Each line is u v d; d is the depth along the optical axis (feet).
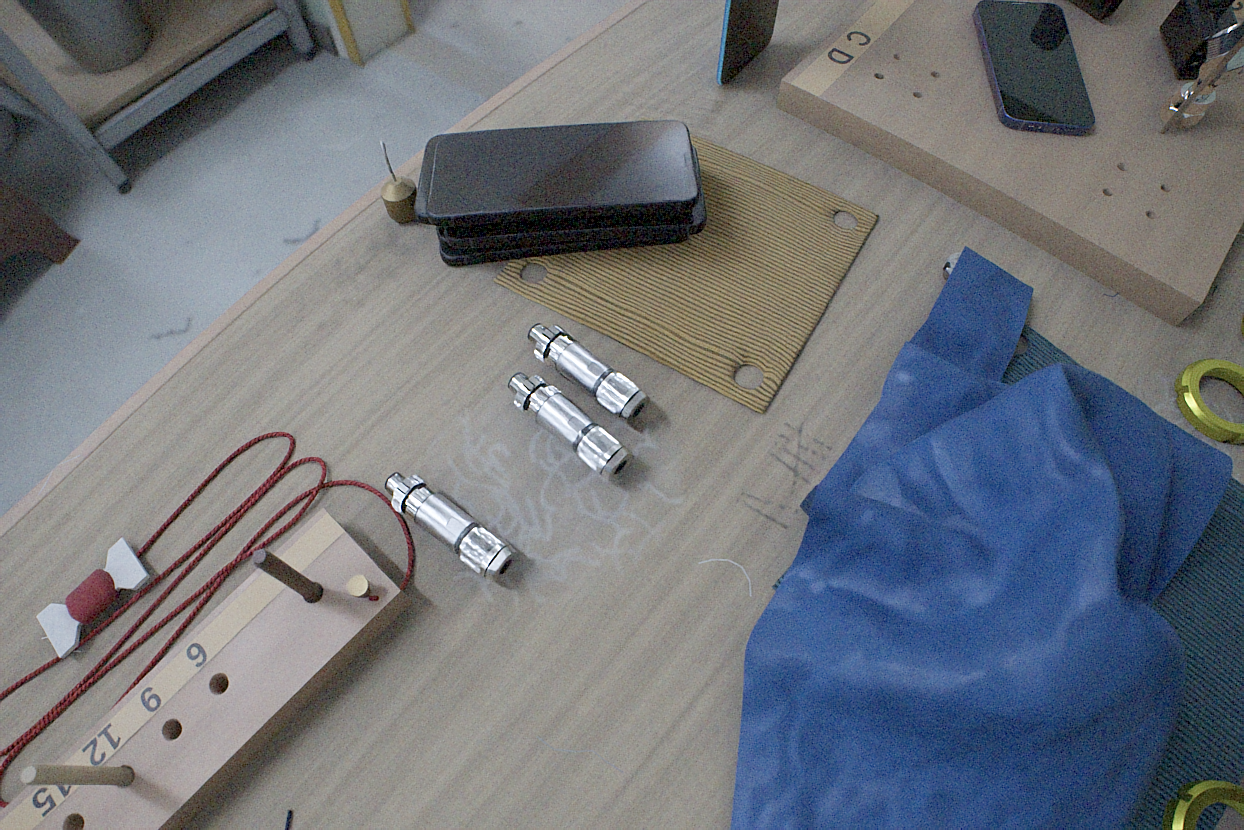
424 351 1.232
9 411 4.499
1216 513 1.101
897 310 1.257
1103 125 1.353
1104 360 1.221
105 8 4.655
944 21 1.478
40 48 5.068
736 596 1.069
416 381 1.210
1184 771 0.953
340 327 1.256
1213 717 0.980
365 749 0.993
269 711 0.948
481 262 1.291
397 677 1.030
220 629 0.989
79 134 4.705
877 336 1.236
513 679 1.029
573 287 1.268
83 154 5.416
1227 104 1.373
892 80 1.398
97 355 4.651
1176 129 1.348
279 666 0.971
